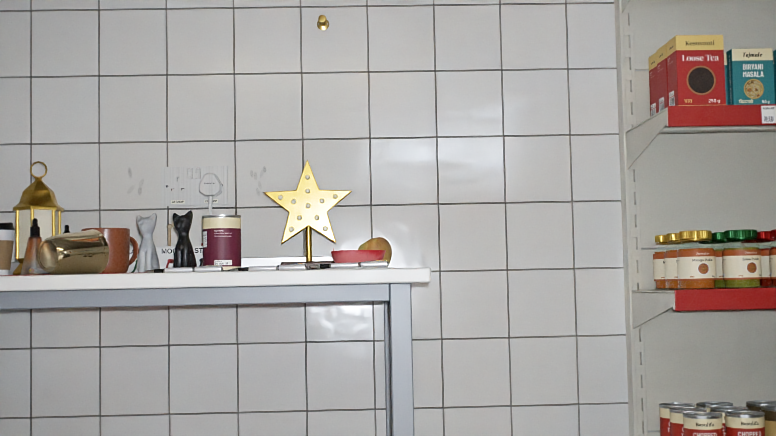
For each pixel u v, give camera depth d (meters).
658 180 2.340
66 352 2.305
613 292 2.346
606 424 2.327
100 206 2.327
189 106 2.347
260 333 2.319
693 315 2.323
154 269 1.808
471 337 2.331
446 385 2.323
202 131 2.344
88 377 2.303
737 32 2.366
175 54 2.353
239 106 2.350
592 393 2.331
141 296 1.761
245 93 2.352
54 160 2.331
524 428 2.322
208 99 2.349
